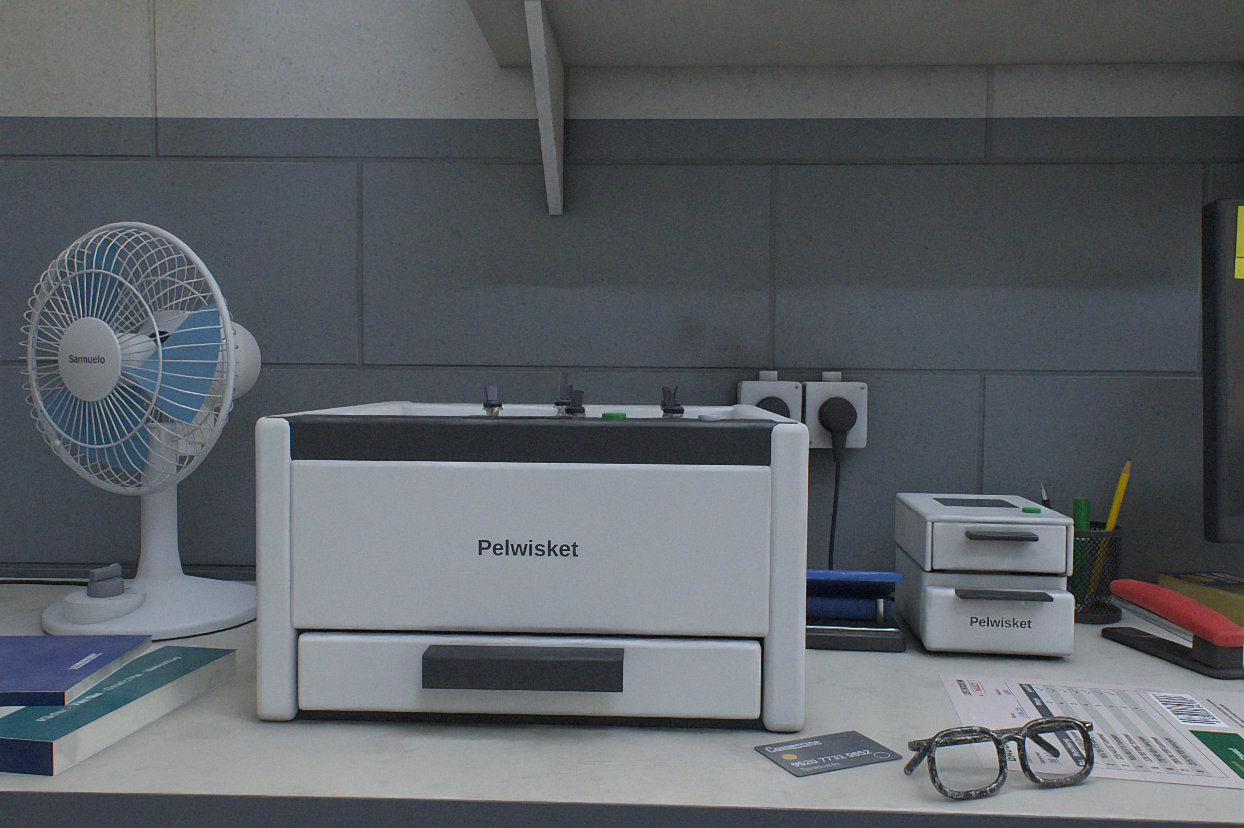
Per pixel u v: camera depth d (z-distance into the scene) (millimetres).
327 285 1222
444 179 1210
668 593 716
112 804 615
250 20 1211
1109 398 1193
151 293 1230
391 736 709
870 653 928
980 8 997
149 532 1022
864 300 1198
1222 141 1174
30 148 1228
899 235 1193
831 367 1203
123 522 1245
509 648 714
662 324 1209
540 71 1021
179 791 617
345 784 627
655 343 1210
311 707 729
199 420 1057
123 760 664
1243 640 867
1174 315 1185
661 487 713
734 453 712
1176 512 1196
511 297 1214
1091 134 1179
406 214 1214
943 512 935
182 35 1214
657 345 1210
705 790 622
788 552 712
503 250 1212
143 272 1230
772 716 718
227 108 1216
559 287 1211
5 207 1232
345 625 727
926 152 1187
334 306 1223
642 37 1088
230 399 947
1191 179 1177
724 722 729
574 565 718
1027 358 1194
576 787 625
